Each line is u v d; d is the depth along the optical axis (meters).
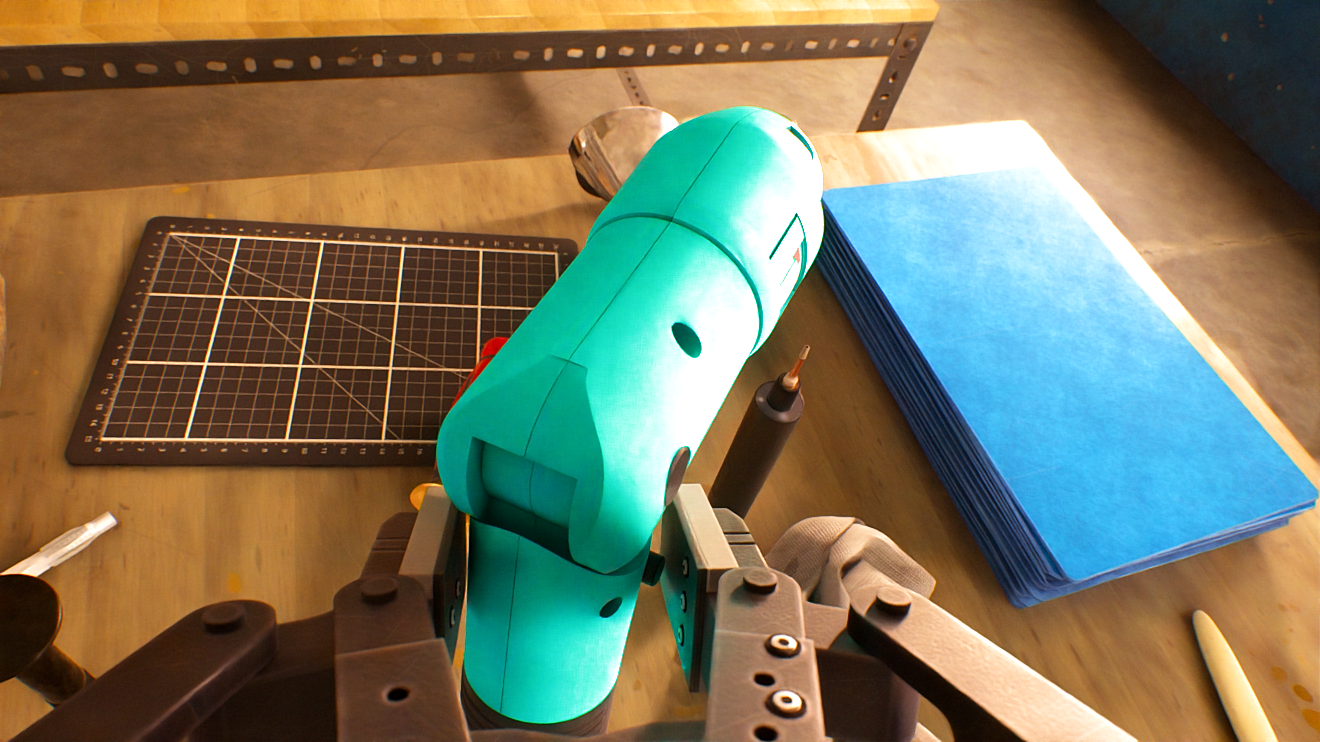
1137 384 0.529
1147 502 0.474
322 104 1.762
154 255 0.512
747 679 0.093
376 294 0.523
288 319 0.501
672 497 0.145
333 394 0.476
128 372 0.462
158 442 0.441
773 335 0.563
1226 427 0.520
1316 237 2.114
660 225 0.156
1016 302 0.555
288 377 0.478
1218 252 2.003
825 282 0.602
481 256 0.557
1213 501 0.483
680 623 0.145
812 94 2.098
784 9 0.818
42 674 0.304
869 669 0.117
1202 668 0.472
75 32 0.631
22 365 0.456
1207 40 2.376
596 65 0.799
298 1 0.690
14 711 0.361
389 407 0.477
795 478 0.499
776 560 0.449
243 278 0.513
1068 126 2.218
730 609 0.117
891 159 0.703
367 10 0.699
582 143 0.552
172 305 0.493
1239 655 0.481
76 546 0.401
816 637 0.120
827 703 0.119
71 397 0.450
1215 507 0.481
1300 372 1.799
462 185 0.597
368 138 1.725
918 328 0.525
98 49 0.646
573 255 0.572
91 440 0.436
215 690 0.098
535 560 0.141
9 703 0.362
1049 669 0.455
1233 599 0.503
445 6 0.722
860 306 0.563
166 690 0.095
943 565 0.482
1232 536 0.500
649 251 0.151
